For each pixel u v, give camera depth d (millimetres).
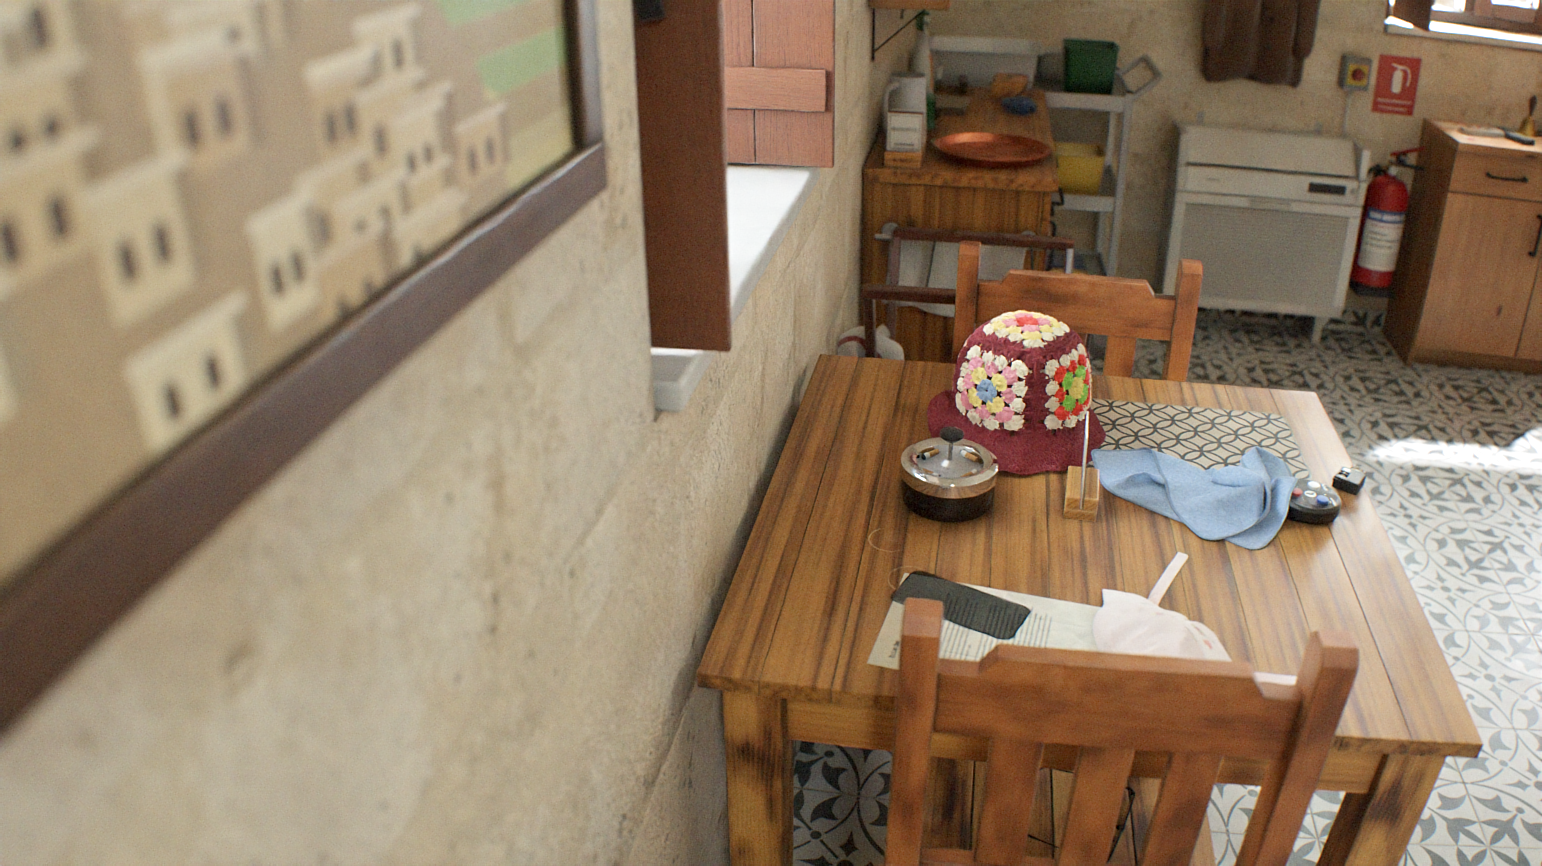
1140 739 948
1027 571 1272
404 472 550
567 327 760
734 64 1560
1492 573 2462
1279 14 3313
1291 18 3303
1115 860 1256
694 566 1177
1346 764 1057
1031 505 1398
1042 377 1440
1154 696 924
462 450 613
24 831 305
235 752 417
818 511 1396
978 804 1348
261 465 386
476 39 545
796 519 1381
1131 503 1397
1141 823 1305
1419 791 1041
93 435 314
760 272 1288
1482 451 2996
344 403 439
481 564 646
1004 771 998
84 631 300
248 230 382
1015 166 2378
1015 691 949
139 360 332
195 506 350
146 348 335
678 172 949
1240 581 1239
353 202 450
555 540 764
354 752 511
